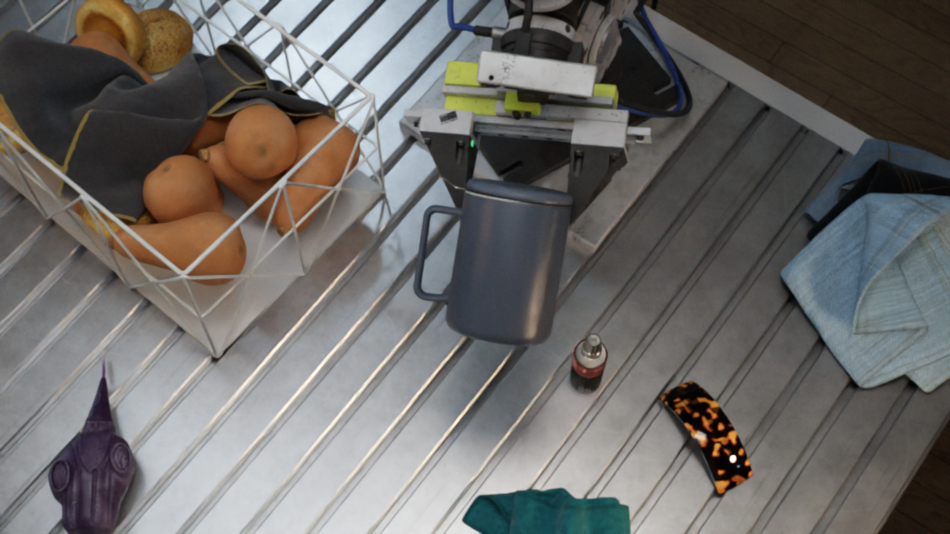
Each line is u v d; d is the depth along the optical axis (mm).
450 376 1264
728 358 1275
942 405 1256
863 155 1334
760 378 1266
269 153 1210
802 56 2486
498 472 1222
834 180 1347
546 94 1042
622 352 1276
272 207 1167
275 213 1282
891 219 1250
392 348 1276
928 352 1263
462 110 1102
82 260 1314
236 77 1303
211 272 1175
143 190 1219
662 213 1344
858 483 1221
